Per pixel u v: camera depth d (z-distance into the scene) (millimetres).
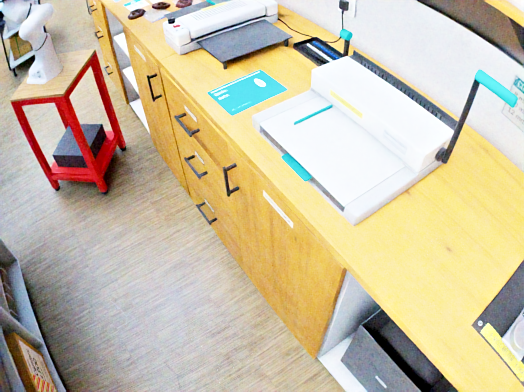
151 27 1551
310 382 1467
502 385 600
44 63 1593
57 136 2464
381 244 855
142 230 1964
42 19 1434
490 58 922
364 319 1435
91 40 3371
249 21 1449
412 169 934
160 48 1422
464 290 769
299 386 1457
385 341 1462
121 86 2380
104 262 1838
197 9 1547
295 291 1218
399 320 742
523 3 574
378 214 908
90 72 2972
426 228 879
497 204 917
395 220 896
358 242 861
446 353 679
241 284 1770
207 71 1300
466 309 739
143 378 1467
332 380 1469
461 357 668
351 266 823
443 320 728
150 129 2102
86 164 2028
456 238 857
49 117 2612
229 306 1699
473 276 789
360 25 1316
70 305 1674
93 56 1810
